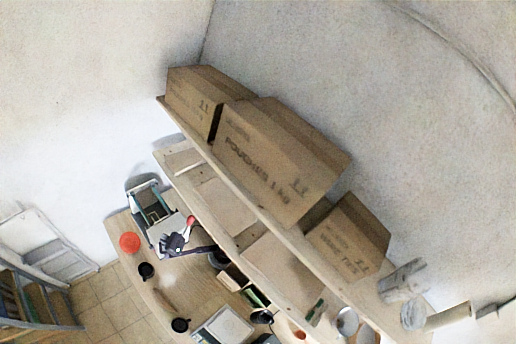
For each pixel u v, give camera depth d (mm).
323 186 375
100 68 519
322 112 539
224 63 734
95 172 799
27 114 364
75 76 457
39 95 374
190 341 723
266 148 437
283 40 528
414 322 339
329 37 432
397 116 391
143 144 949
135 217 1101
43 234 662
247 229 808
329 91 499
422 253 416
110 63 537
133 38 535
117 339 991
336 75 466
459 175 300
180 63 775
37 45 266
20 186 446
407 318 351
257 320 814
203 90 560
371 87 413
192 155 965
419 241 420
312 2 410
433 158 349
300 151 435
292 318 577
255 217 834
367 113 447
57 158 574
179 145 1022
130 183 1059
